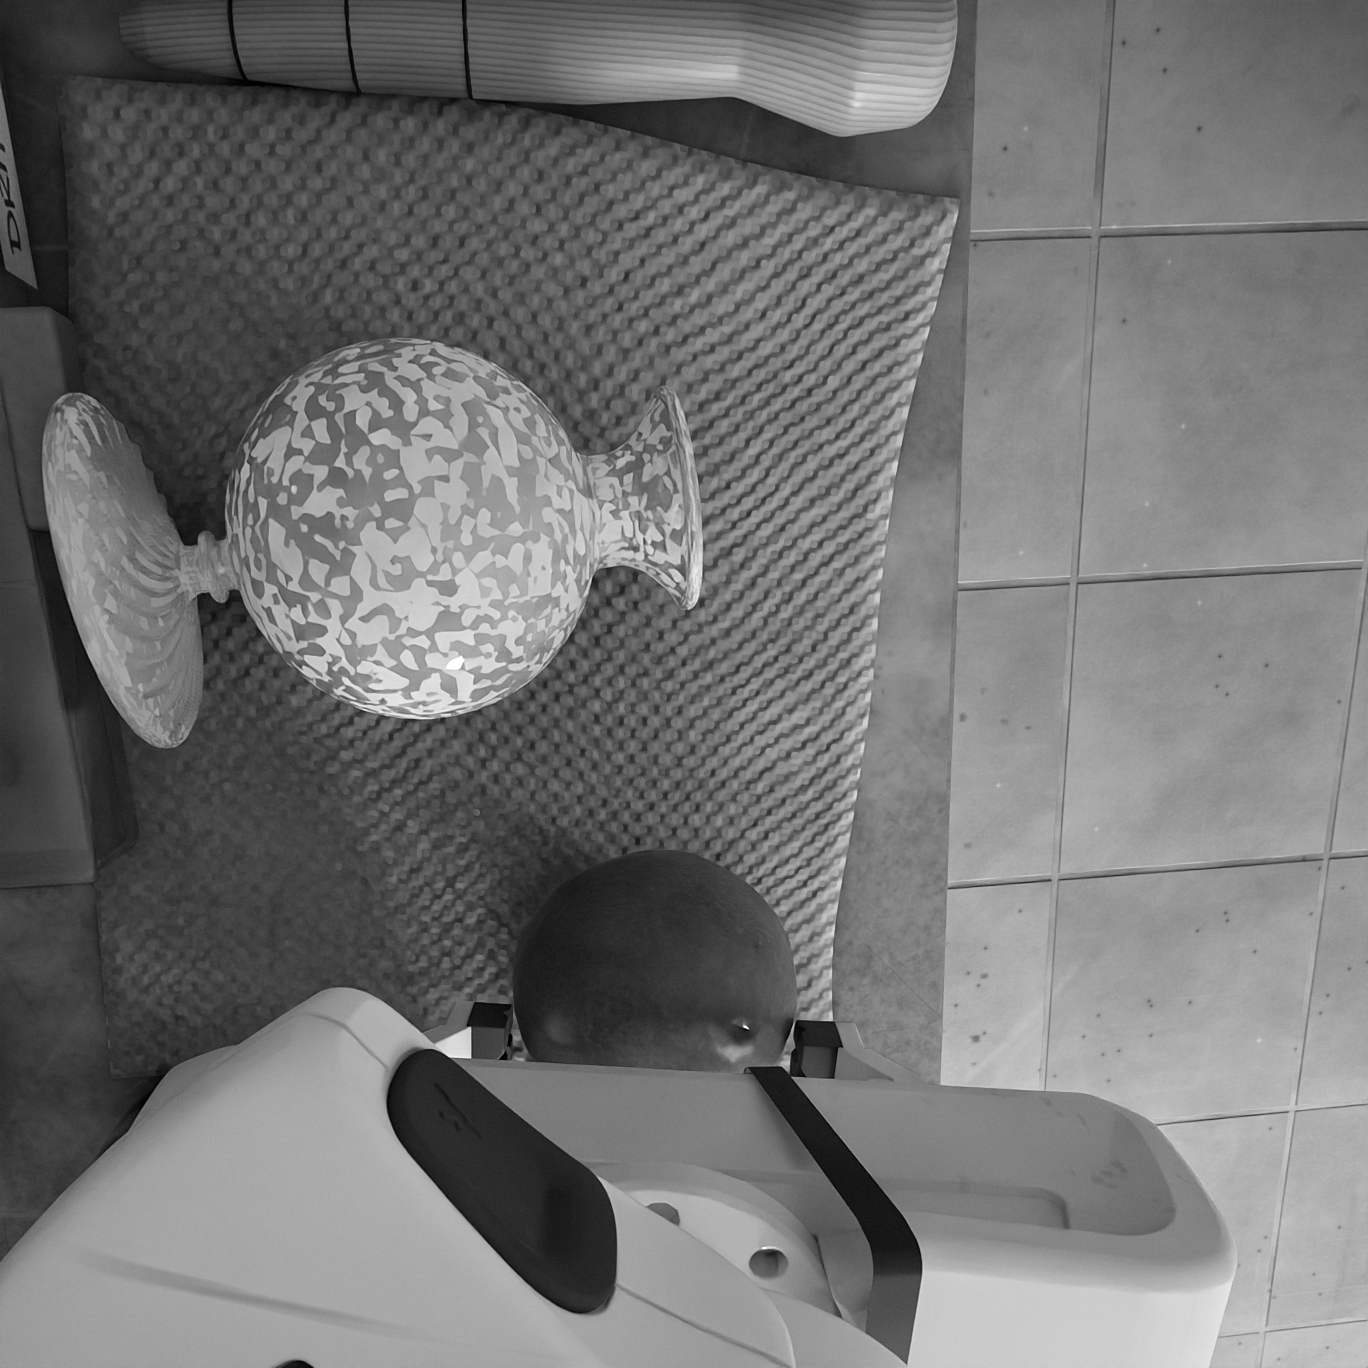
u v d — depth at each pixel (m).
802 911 0.327
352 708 0.299
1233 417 1.141
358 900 0.313
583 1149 0.207
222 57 0.246
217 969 0.314
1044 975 1.298
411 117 0.262
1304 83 1.061
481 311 0.275
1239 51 1.048
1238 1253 1.437
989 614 1.173
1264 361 1.129
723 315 0.281
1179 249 1.091
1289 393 1.140
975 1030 1.308
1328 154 1.080
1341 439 1.158
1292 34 1.048
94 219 0.260
